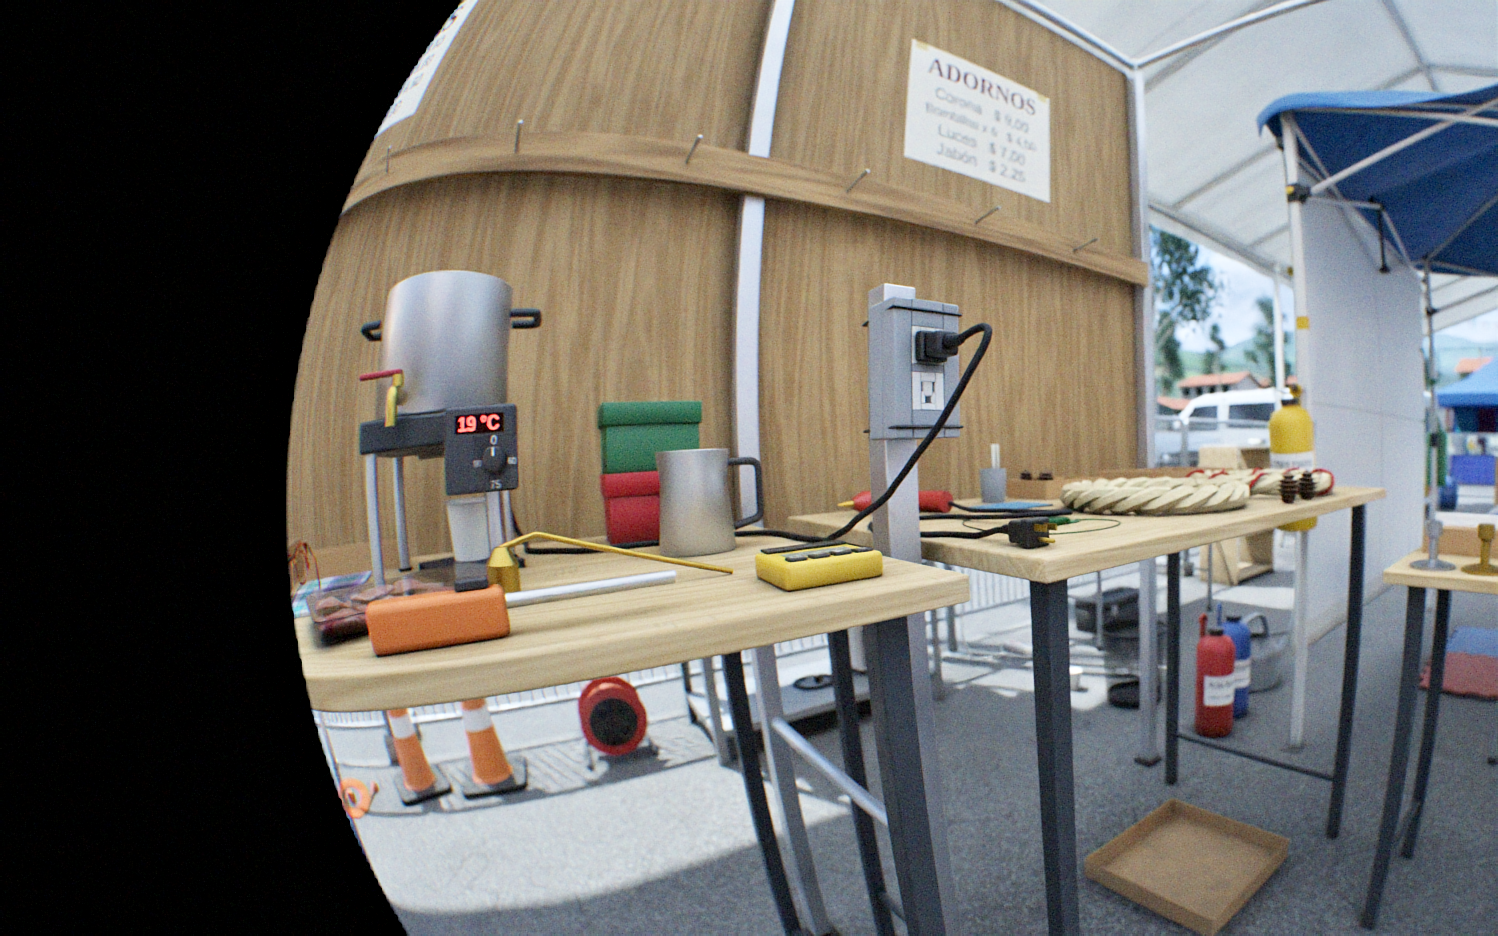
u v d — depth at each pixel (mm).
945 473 1272
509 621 288
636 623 310
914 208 1107
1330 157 1920
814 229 1013
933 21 1137
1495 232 2644
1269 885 1207
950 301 1254
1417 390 3083
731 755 1765
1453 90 3118
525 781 1310
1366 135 1862
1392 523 2742
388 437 303
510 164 552
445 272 333
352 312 377
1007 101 1319
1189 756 1853
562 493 729
